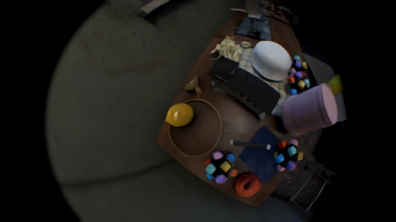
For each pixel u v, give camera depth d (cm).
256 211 31.2
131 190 23.9
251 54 20.2
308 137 43.7
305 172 36.0
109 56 9.3
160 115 35.4
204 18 20.9
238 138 20.6
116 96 16.7
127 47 11.8
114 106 17.3
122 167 26.0
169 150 28.7
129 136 25.7
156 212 20.5
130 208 15.6
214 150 22.7
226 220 24.9
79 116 7.8
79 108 7.4
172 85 33.0
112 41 7.3
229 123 22.0
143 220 13.9
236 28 22.7
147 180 35.2
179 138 27.6
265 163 16.4
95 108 12.1
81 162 8.4
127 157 27.4
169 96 34.7
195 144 25.1
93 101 10.9
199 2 11.7
